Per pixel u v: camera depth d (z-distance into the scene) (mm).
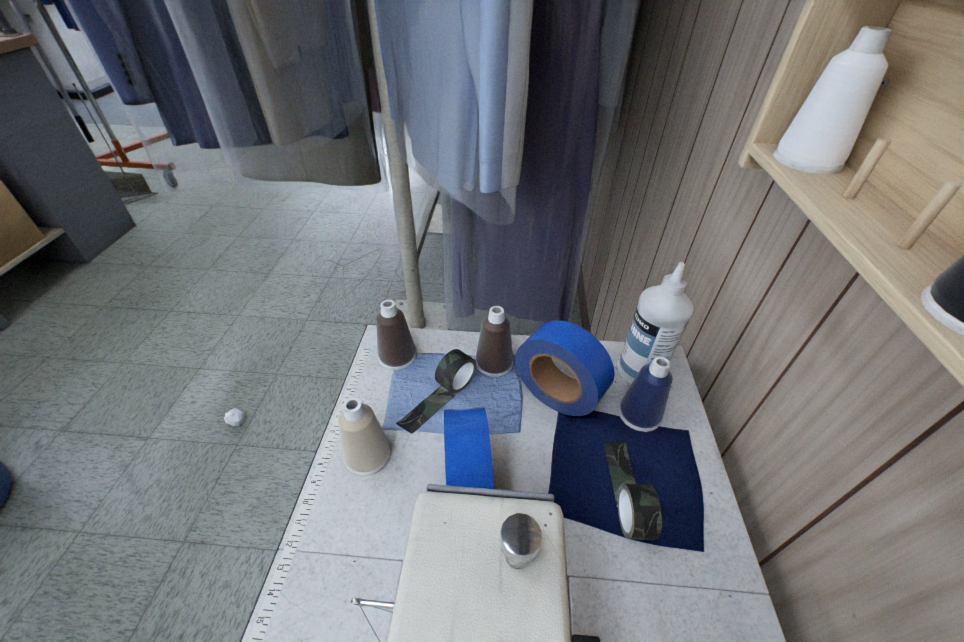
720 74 751
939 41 348
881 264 309
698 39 856
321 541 508
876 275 304
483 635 219
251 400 1574
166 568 1170
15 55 1788
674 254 906
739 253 651
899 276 299
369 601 258
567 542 511
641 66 1248
